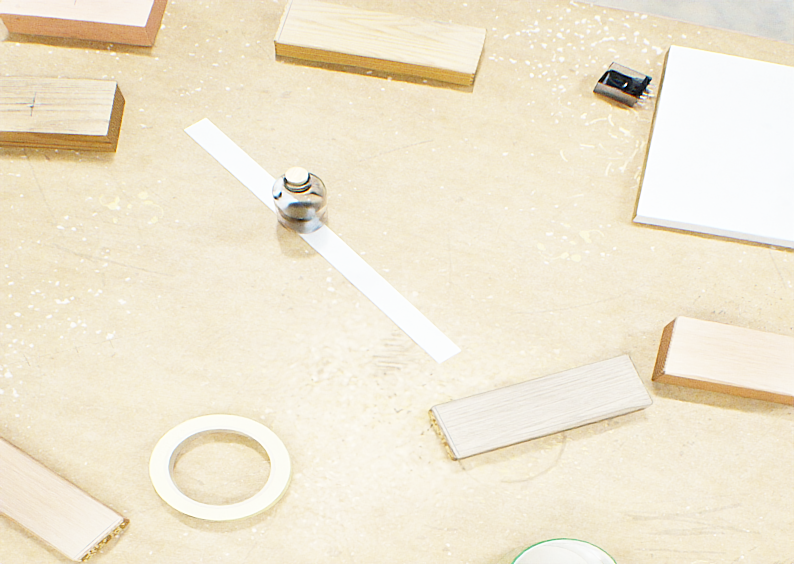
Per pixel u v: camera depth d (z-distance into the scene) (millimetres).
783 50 928
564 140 915
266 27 903
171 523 892
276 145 902
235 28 902
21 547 885
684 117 903
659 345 913
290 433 898
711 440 917
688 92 904
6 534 884
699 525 915
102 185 894
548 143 914
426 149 909
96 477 889
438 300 907
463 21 913
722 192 903
